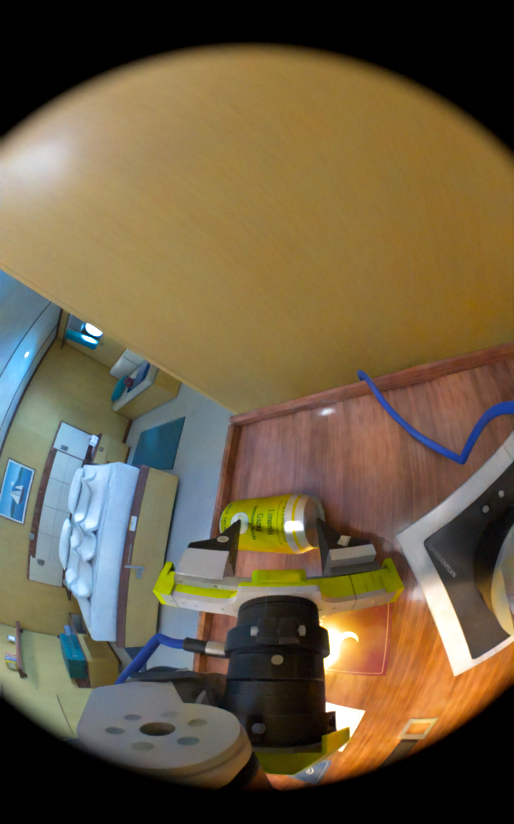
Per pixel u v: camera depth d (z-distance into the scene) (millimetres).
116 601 1169
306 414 313
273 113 58
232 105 51
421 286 175
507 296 124
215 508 321
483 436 144
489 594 51
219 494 329
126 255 190
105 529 1350
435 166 57
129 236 168
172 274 218
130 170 99
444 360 182
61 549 1928
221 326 290
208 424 2042
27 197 78
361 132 58
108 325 297
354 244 160
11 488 1903
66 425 2794
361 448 239
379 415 239
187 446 2133
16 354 1479
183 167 106
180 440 2273
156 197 131
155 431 2809
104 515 1395
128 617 1166
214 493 1617
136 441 3224
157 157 93
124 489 1538
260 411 345
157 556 1563
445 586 101
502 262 95
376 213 124
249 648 78
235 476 353
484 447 140
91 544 1324
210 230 168
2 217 80
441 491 159
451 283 154
